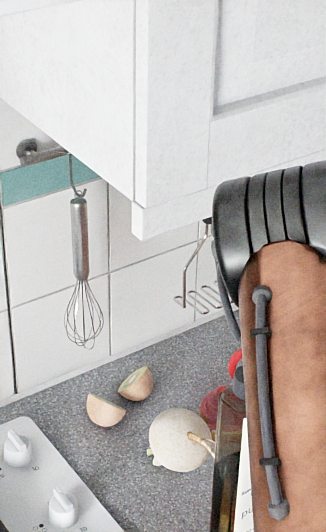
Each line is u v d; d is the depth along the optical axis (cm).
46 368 137.9
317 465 57.4
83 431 131.8
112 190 129.1
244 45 87.9
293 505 57.0
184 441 118.2
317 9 90.6
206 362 144.2
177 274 144.1
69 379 140.5
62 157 121.8
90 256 132.5
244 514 112.0
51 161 121.1
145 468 126.4
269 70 91.3
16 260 125.5
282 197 65.1
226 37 86.8
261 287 62.6
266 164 96.6
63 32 92.5
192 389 139.2
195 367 143.2
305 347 60.6
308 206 63.9
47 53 96.7
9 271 125.7
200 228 142.3
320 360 60.2
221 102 90.3
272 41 89.3
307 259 63.1
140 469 126.2
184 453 118.0
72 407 135.7
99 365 143.1
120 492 122.9
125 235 134.4
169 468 119.2
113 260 135.3
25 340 133.0
